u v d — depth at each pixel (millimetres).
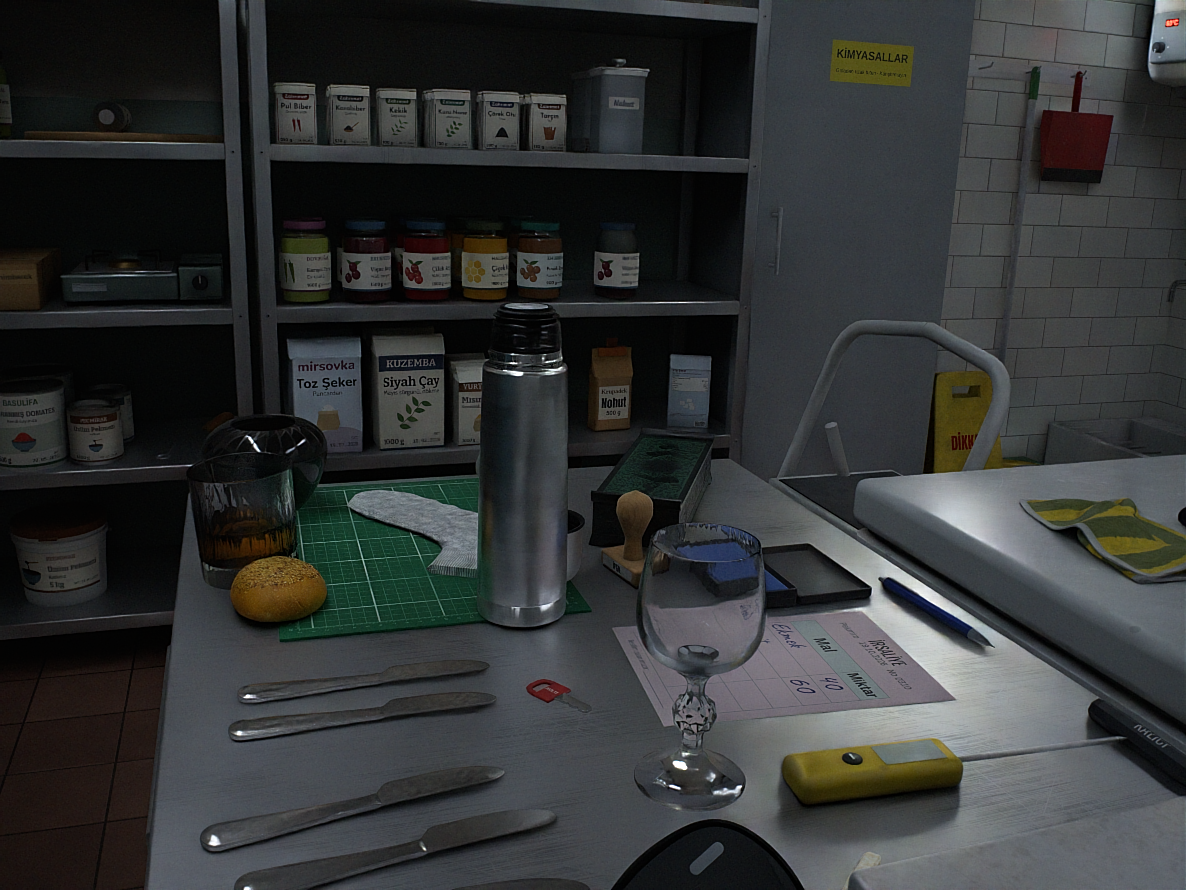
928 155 2792
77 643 2575
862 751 623
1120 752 660
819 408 1760
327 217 2738
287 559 827
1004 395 1370
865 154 2733
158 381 2713
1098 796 613
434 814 580
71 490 2715
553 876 533
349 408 2466
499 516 785
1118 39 3345
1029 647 957
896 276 2858
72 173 2523
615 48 2855
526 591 797
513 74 2789
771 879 427
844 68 2651
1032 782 626
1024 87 3282
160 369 2707
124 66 2497
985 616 1016
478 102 2454
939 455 3090
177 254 2647
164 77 2531
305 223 2331
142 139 2171
